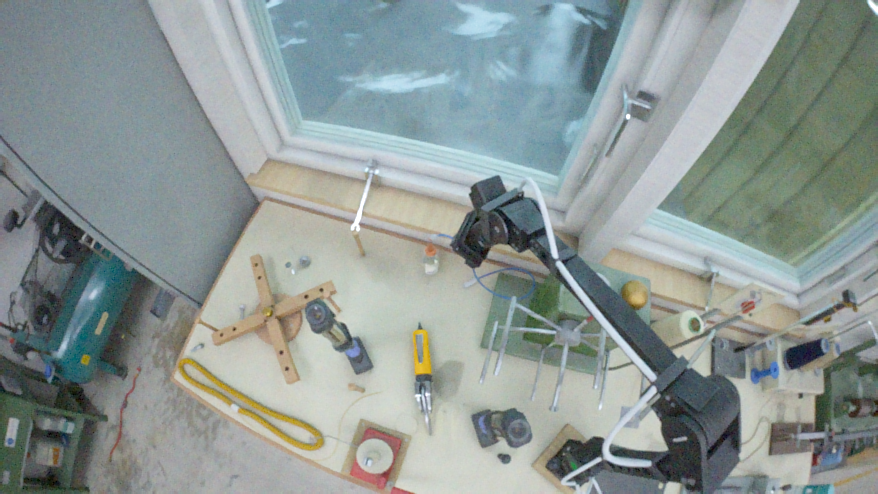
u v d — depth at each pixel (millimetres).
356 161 932
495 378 787
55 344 982
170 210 728
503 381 783
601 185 670
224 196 938
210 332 825
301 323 852
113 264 1364
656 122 484
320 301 534
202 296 928
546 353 795
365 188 888
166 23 489
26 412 681
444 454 692
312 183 938
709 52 307
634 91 476
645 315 573
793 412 618
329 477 1339
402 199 908
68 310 1085
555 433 709
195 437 1365
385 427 725
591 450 515
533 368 798
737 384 717
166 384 1499
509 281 897
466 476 663
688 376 267
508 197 545
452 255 961
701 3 282
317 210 1047
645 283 608
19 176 853
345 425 724
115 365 1425
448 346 830
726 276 746
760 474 539
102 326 1287
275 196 1058
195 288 889
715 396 234
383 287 910
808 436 477
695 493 214
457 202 901
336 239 985
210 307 864
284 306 813
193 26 529
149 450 1270
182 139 702
